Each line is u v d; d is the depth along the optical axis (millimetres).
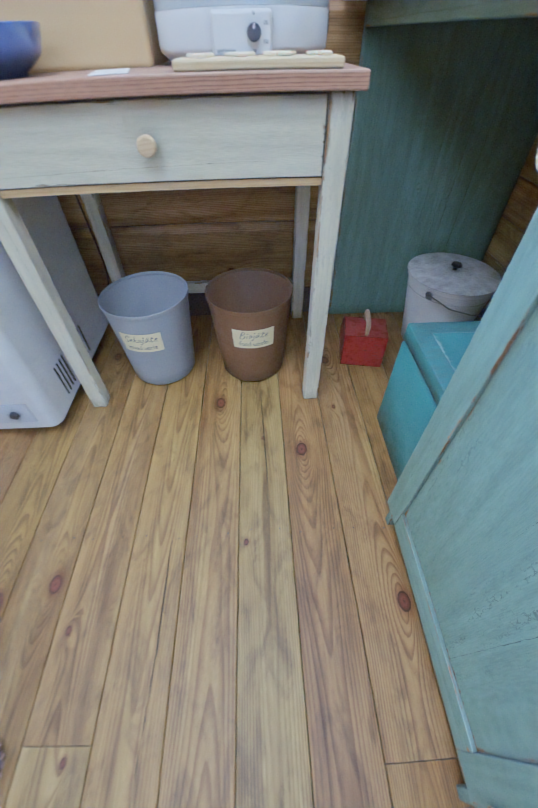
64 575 746
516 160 1021
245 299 1153
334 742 561
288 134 590
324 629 673
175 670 631
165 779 533
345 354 1169
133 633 672
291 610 697
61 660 641
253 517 832
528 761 350
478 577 438
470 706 459
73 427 1028
